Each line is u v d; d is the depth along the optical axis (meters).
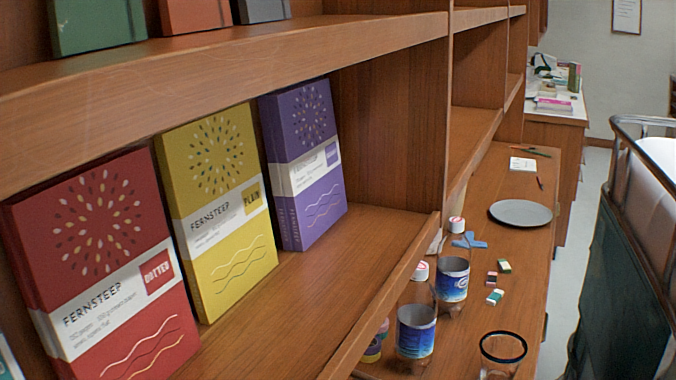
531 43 2.659
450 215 1.418
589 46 4.900
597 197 3.873
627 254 1.171
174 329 0.454
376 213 0.796
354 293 0.586
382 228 0.746
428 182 0.773
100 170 0.379
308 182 0.690
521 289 1.142
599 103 5.048
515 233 1.416
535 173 1.882
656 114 4.793
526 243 1.356
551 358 2.125
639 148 1.149
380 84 0.754
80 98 0.170
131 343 0.404
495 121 1.313
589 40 4.879
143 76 0.198
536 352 0.924
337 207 0.772
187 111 0.228
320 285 0.603
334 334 0.513
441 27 0.648
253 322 0.533
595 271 1.464
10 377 0.298
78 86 0.168
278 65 0.295
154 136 0.467
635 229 1.216
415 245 0.677
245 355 0.481
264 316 0.544
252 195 0.597
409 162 0.776
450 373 0.888
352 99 0.781
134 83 0.194
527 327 1.003
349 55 0.387
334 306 0.562
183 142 0.489
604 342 1.259
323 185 0.730
